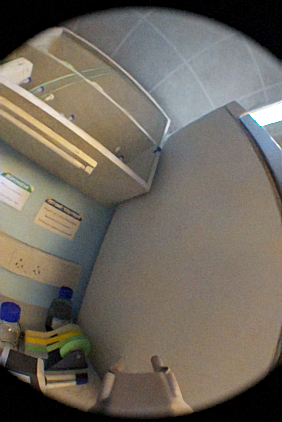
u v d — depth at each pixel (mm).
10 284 273
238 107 281
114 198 520
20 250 298
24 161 367
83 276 501
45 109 181
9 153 315
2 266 243
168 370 61
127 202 551
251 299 105
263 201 151
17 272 279
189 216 266
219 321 119
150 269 272
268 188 149
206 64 534
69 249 481
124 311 253
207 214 233
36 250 352
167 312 185
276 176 142
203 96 829
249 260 135
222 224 198
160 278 239
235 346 80
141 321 207
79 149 292
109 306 299
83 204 557
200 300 159
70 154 287
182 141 460
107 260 434
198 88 773
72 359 144
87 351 186
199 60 523
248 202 173
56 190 470
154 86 881
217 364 77
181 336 140
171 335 152
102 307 317
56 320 245
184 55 522
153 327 182
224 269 158
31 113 184
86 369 149
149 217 376
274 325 62
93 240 570
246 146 214
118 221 524
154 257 283
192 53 484
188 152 388
